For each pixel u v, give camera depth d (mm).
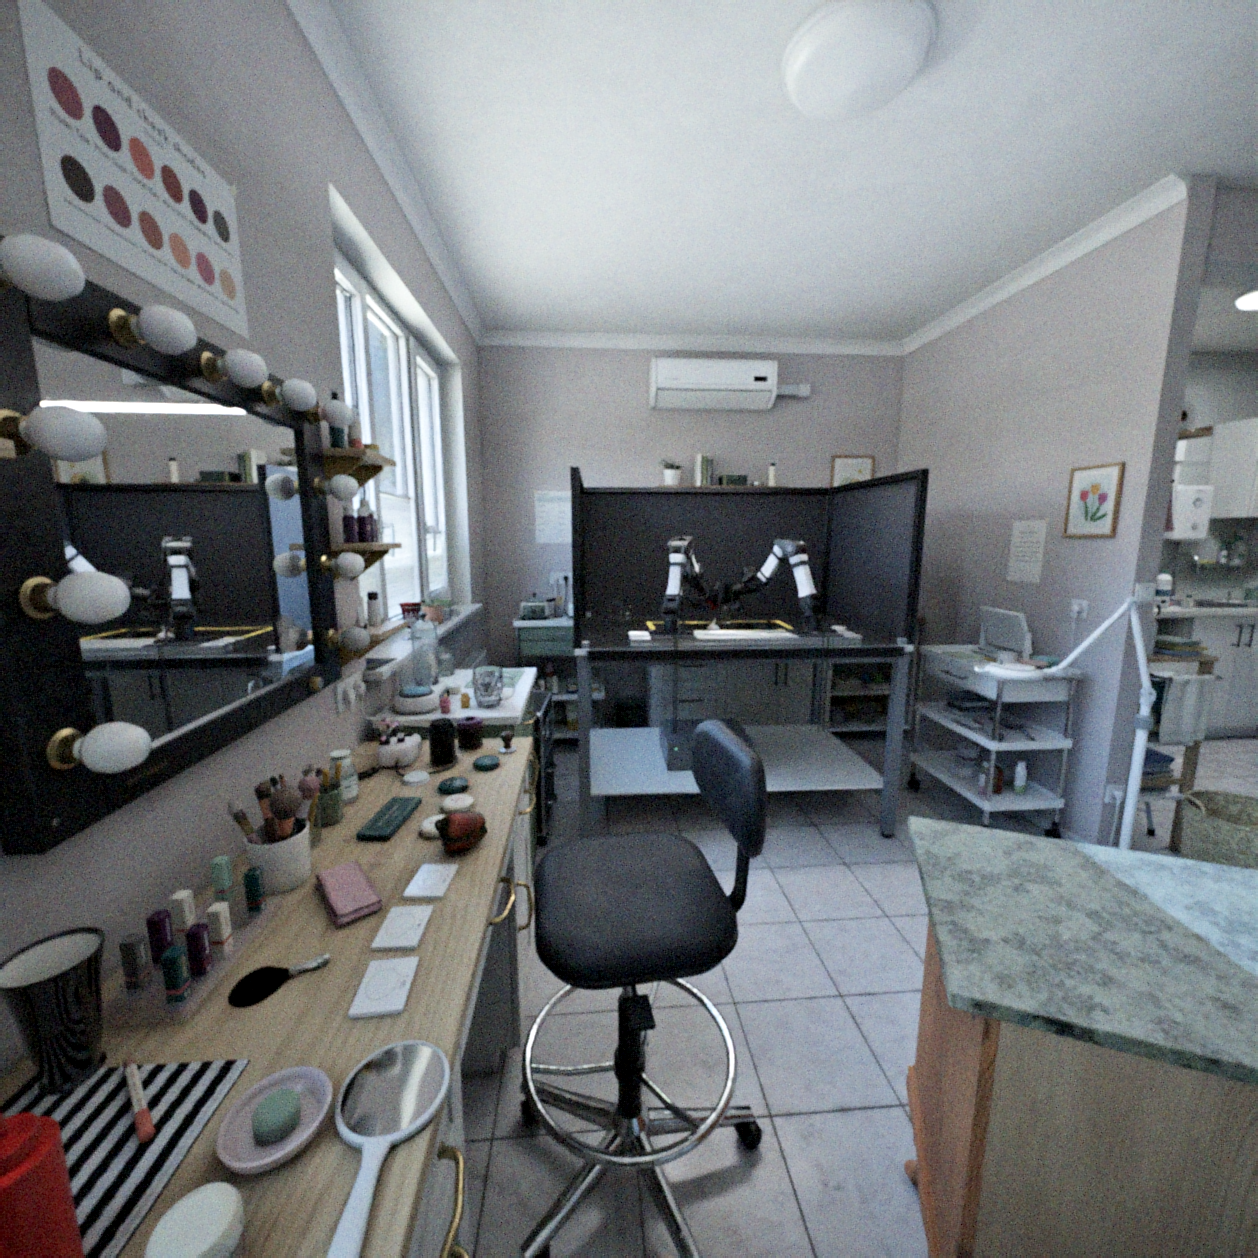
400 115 1710
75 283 589
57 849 699
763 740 3147
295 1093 576
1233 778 3198
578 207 2190
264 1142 546
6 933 637
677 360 3479
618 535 3222
